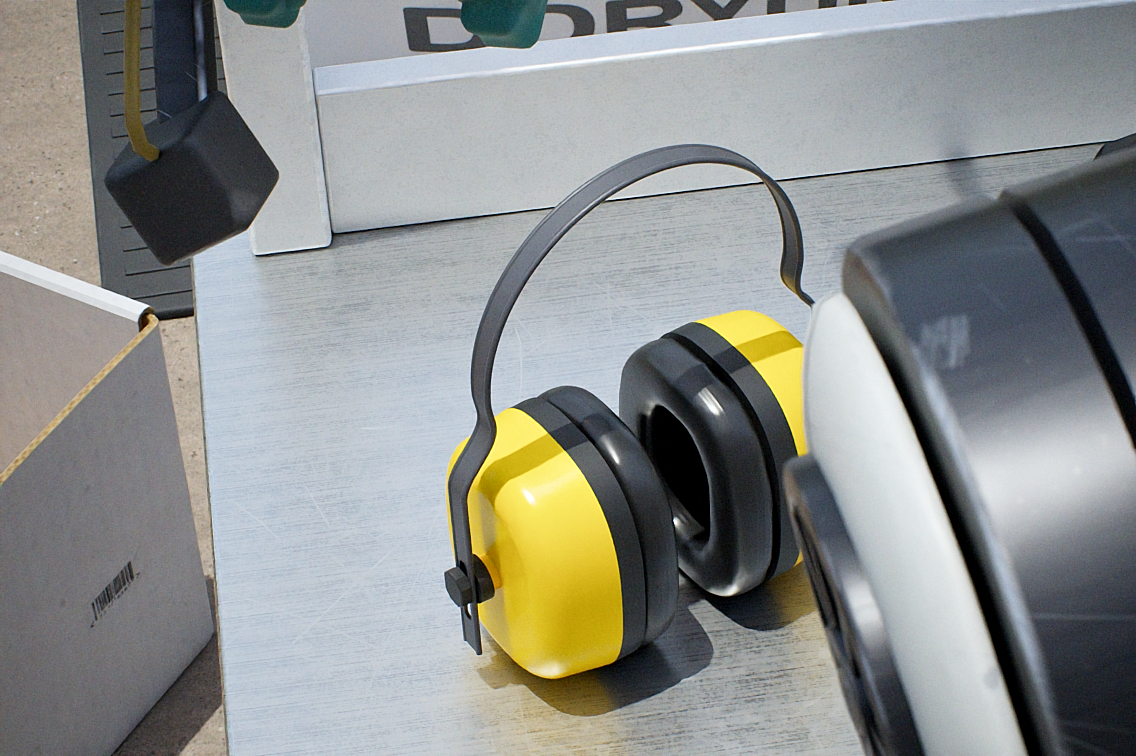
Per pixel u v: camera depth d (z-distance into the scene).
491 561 0.992
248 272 1.185
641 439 1.035
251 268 1.186
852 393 0.292
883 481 0.284
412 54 2.403
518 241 1.191
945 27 1.169
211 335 1.159
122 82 2.599
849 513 0.294
